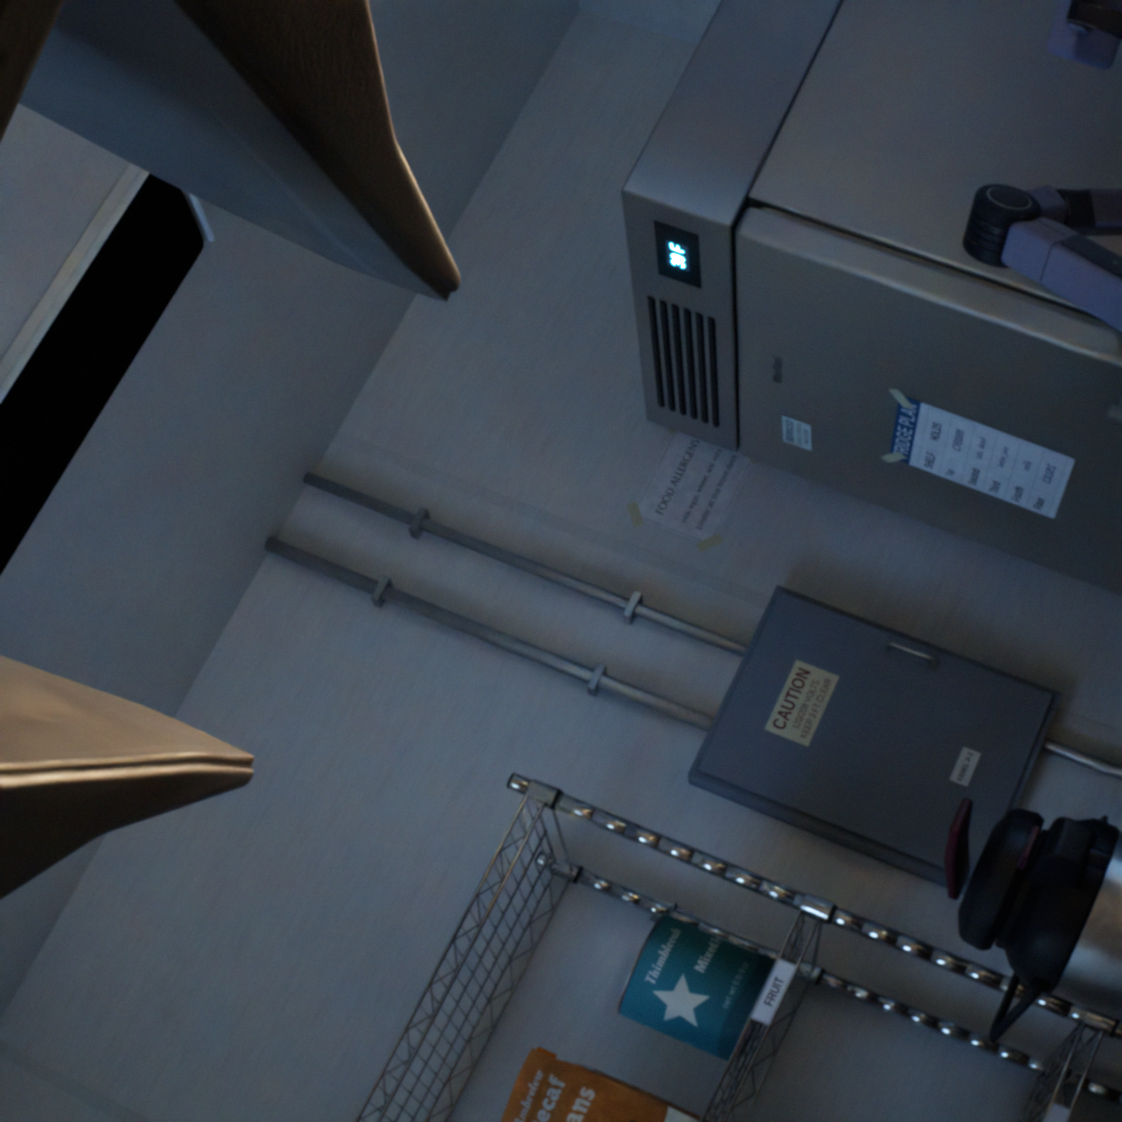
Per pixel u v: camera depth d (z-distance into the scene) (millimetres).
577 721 3310
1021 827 1663
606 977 3094
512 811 3254
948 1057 2937
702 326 3132
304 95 142
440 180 3672
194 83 141
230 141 154
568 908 3159
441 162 3646
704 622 3356
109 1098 3124
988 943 1660
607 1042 3043
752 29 3005
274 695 3422
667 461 3510
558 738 3301
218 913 3250
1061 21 1850
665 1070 3006
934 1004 2981
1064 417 2826
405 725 3357
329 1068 3094
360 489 3585
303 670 3436
